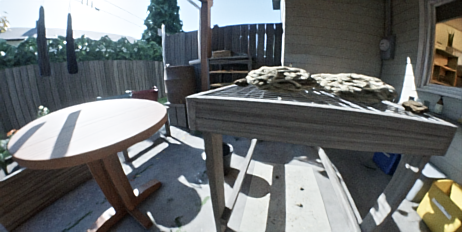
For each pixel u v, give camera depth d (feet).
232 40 7.031
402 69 3.679
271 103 1.072
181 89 6.817
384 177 3.308
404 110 1.140
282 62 7.011
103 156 0.847
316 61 6.097
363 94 1.081
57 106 6.285
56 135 0.909
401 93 3.831
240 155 5.125
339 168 4.117
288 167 4.369
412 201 2.114
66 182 2.364
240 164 4.594
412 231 1.454
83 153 0.727
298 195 3.209
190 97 1.271
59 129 1.060
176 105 7.201
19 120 3.638
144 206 2.700
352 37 5.120
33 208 1.322
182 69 6.586
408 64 3.326
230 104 1.175
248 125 1.191
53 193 1.941
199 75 8.255
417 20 2.427
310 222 2.428
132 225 2.167
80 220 1.828
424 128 0.693
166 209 2.734
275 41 6.427
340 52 5.573
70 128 1.115
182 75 6.639
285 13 5.724
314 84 1.453
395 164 3.178
